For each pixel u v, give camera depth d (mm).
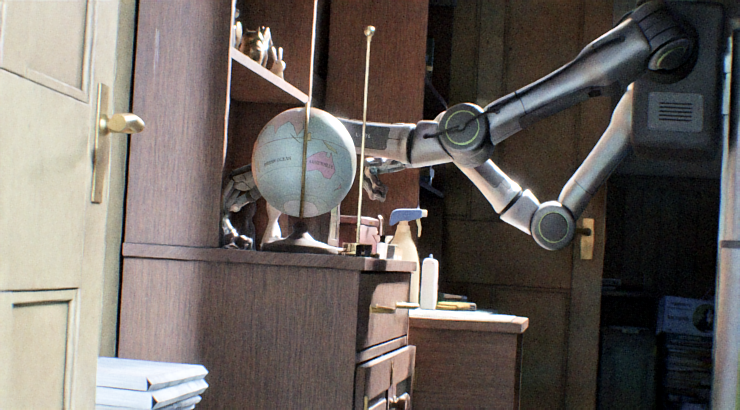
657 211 8641
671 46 3188
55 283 1913
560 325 5937
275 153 2875
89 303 2080
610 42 3195
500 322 3665
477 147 3231
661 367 8606
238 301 2829
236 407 2823
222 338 2831
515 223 3781
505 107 3244
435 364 3690
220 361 2830
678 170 8646
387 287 3222
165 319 2846
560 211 3748
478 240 5988
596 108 5935
